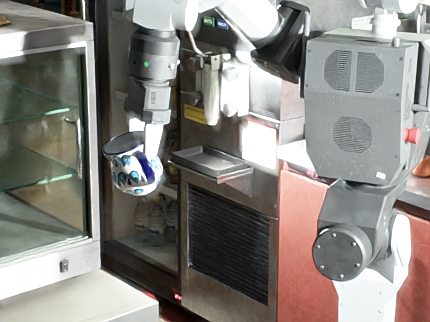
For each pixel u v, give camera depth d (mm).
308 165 3111
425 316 2886
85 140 2104
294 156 3151
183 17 1813
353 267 2112
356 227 2139
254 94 3299
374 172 2119
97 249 2174
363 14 3353
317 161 2162
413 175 2950
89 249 2161
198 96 3416
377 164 2108
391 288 2315
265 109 3272
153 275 4093
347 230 2108
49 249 2113
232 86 3303
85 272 2169
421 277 2869
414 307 2911
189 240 3740
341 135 2111
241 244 3536
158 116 1848
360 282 2342
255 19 2163
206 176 3328
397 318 2969
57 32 1988
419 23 3306
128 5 1837
